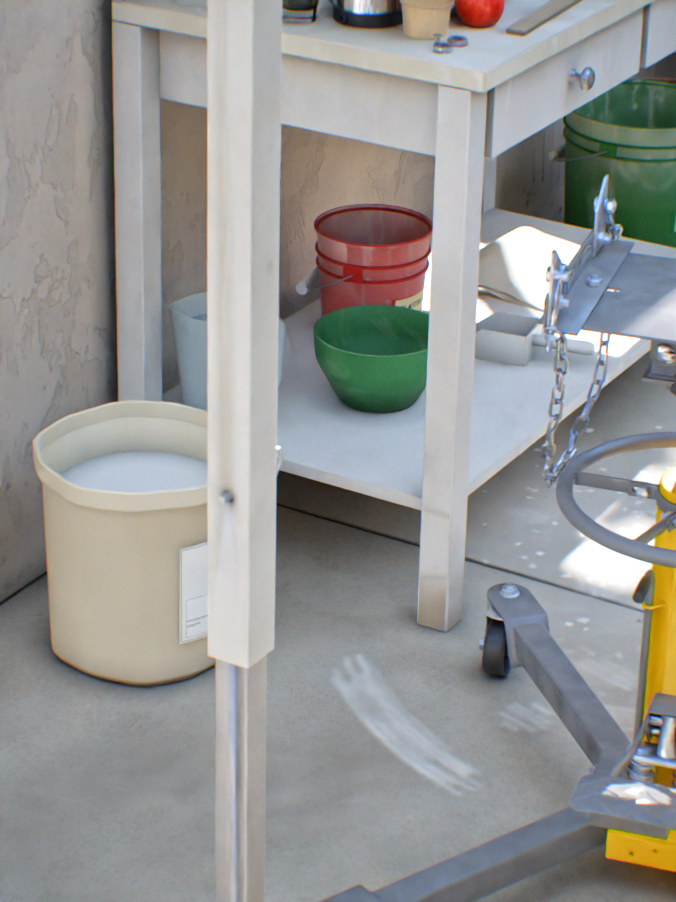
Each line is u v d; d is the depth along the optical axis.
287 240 4.220
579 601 3.772
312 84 3.509
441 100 3.352
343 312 3.956
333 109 3.506
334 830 3.216
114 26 3.586
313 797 3.283
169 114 3.814
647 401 4.429
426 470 3.588
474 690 3.534
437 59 3.347
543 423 3.863
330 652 3.620
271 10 1.452
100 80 3.634
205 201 3.964
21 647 3.614
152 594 3.452
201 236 3.979
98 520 3.407
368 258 4.014
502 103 3.416
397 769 3.347
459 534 3.634
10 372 3.614
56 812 3.239
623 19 3.705
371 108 3.473
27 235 3.570
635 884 3.124
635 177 4.693
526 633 3.480
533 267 4.397
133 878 3.113
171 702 3.488
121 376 3.820
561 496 2.941
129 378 3.814
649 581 2.921
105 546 3.423
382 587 3.798
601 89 3.696
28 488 3.725
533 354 4.092
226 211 1.497
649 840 3.048
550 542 3.941
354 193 4.385
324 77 3.494
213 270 1.518
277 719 3.454
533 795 3.298
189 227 3.941
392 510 4.028
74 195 3.647
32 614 3.701
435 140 3.439
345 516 4.005
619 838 3.059
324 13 3.534
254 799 1.681
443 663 3.599
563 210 5.187
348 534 3.950
